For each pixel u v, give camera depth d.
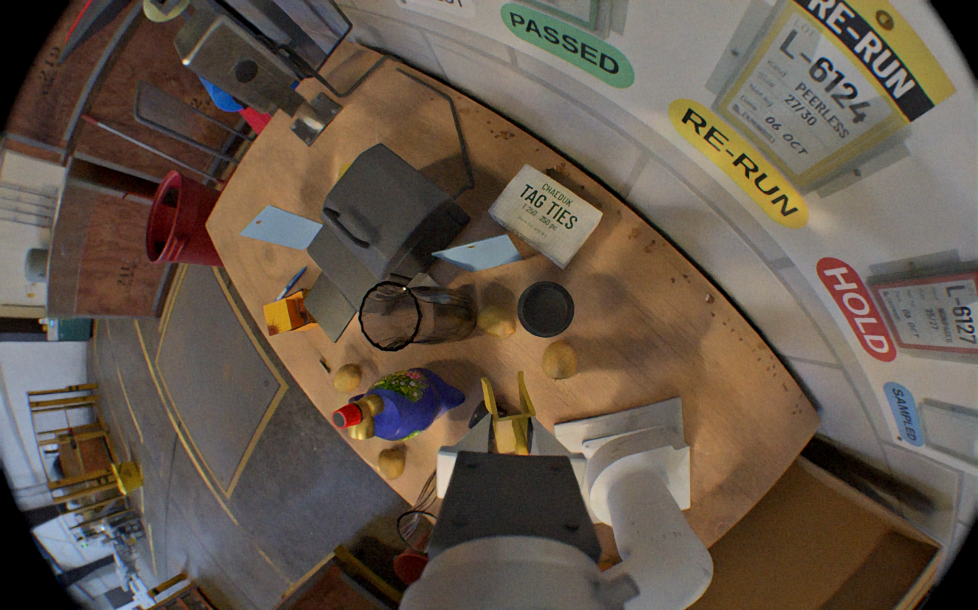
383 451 0.482
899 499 0.191
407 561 1.289
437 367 0.498
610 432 0.439
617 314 0.457
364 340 0.522
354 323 0.527
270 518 1.646
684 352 0.436
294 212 0.564
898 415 0.160
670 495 0.294
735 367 0.419
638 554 0.210
